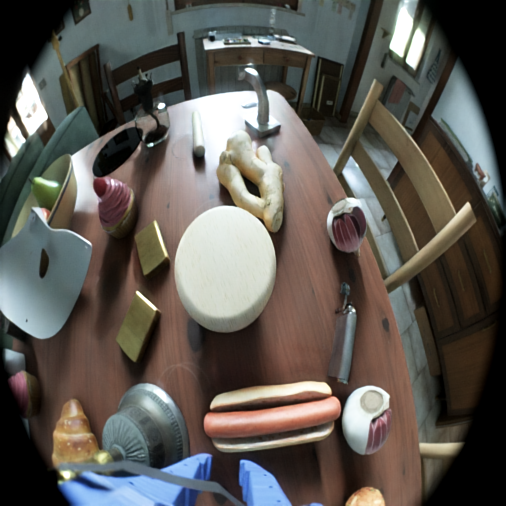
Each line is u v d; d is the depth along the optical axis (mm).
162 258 192
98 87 901
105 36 686
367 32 963
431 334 752
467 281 453
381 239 1178
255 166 230
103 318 168
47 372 118
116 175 268
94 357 147
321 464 122
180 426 130
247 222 159
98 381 137
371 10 770
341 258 219
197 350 168
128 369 151
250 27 1065
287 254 217
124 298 182
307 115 1857
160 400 134
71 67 476
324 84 1608
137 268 198
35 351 122
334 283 204
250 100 385
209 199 245
